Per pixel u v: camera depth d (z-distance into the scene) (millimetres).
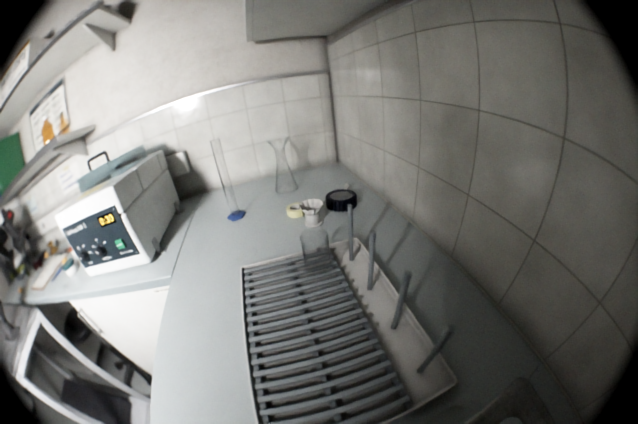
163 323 335
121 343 555
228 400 221
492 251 294
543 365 154
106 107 552
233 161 856
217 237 578
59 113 424
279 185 832
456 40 226
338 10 396
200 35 562
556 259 167
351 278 405
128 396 630
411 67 359
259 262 450
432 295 344
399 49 366
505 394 152
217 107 730
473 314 289
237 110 759
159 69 576
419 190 475
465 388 190
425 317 310
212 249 533
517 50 137
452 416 162
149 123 663
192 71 631
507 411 128
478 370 206
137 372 822
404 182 528
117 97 556
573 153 120
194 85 663
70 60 313
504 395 151
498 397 154
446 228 410
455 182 356
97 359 862
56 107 398
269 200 732
